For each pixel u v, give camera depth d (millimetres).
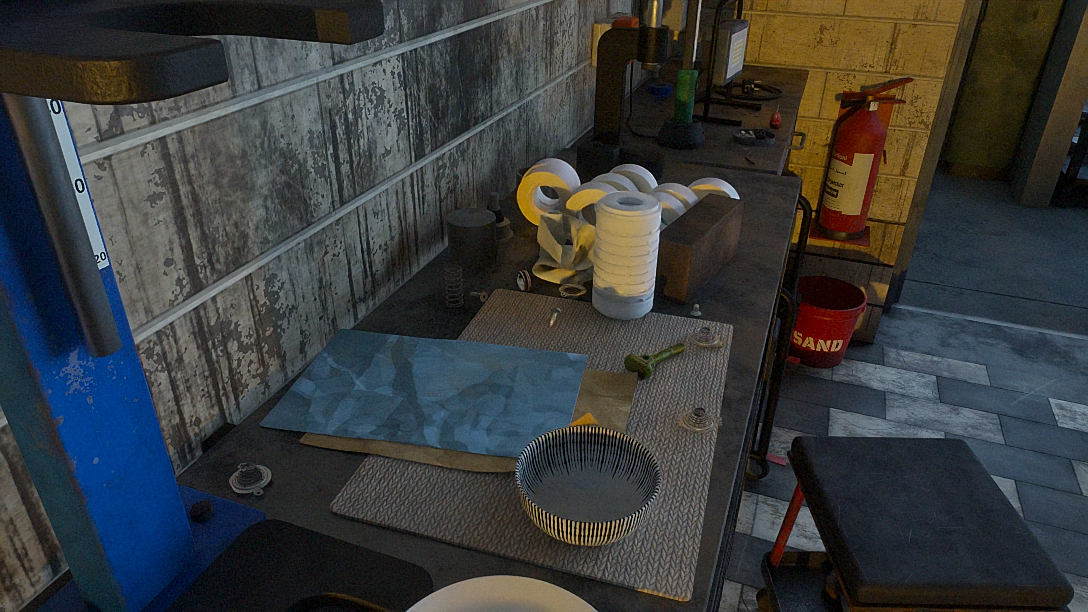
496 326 803
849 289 2343
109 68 211
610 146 1212
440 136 967
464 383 706
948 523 1180
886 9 2003
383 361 742
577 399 688
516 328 800
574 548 535
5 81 223
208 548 522
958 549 1134
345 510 565
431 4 886
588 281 904
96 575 454
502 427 650
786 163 2220
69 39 232
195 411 642
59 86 216
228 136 619
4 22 258
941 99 2266
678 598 499
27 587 519
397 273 927
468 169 1064
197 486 589
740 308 850
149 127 545
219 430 669
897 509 1206
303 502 576
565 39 1345
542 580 514
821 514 1218
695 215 893
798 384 2242
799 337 2299
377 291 890
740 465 1182
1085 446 2006
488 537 543
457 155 1023
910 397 2191
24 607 489
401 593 486
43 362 380
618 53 1154
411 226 938
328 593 486
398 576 498
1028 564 1110
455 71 973
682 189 960
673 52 2250
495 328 799
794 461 1367
